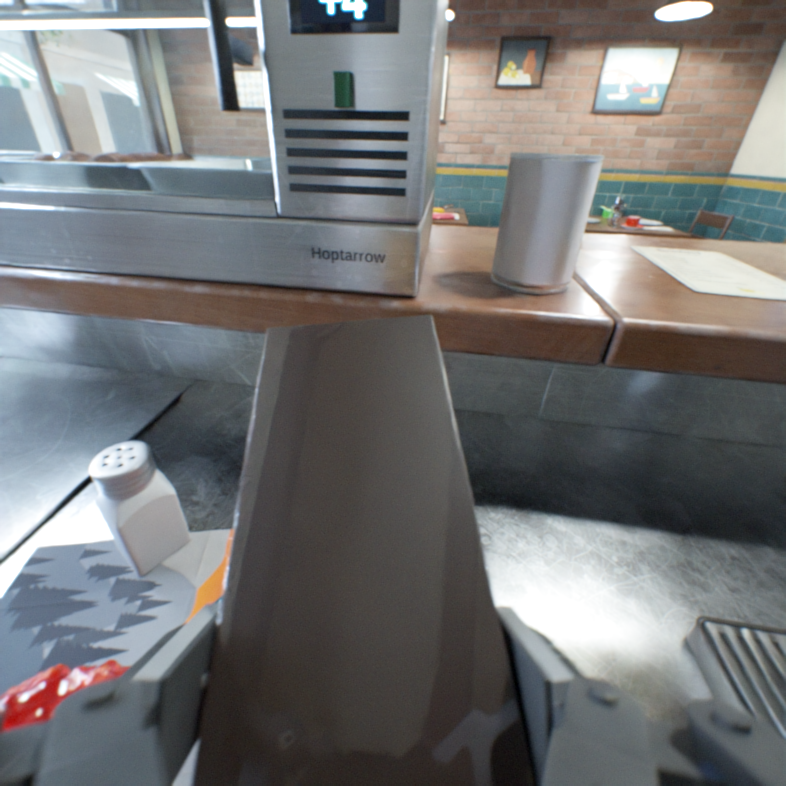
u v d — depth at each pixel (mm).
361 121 279
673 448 455
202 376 557
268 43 266
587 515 367
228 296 355
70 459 405
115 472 266
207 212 330
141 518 285
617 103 2971
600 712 63
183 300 365
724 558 331
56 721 58
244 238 336
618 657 263
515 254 351
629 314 319
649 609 292
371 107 274
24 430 443
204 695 88
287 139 293
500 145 3238
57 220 357
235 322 368
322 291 349
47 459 404
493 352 339
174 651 80
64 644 261
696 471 422
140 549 292
